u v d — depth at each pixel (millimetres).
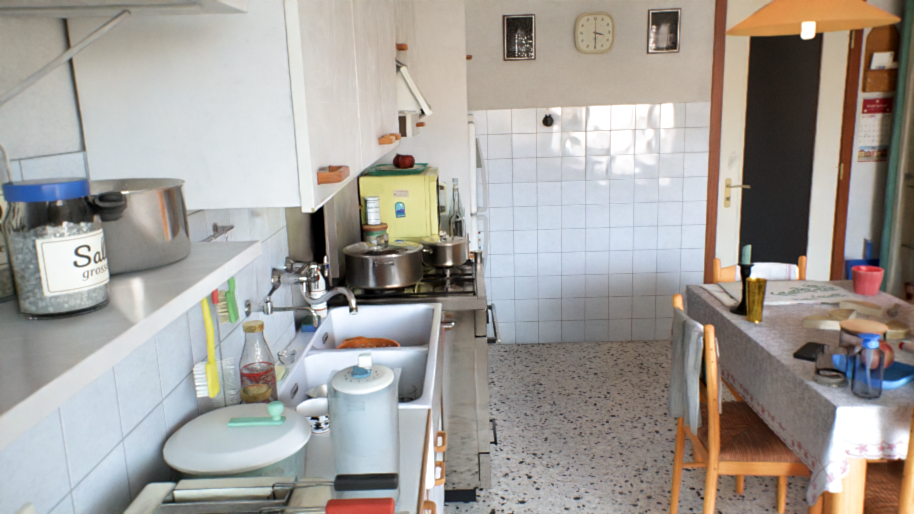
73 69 1041
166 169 1052
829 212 4489
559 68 4313
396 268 2647
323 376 2139
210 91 1028
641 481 2965
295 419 1291
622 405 3693
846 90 4329
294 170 1051
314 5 1122
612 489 2912
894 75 4269
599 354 4431
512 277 4573
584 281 4577
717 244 4534
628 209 4480
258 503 988
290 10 1004
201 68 1022
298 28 1009
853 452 1842
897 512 1918
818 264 4557
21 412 448
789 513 2718
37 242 607
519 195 4464
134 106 1033
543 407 3698
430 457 1734
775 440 2323
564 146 4401
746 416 2496
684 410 2363
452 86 3714
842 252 4523
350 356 2133
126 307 657
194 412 1426
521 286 4585
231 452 1177
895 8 4238
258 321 1611
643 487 2920
